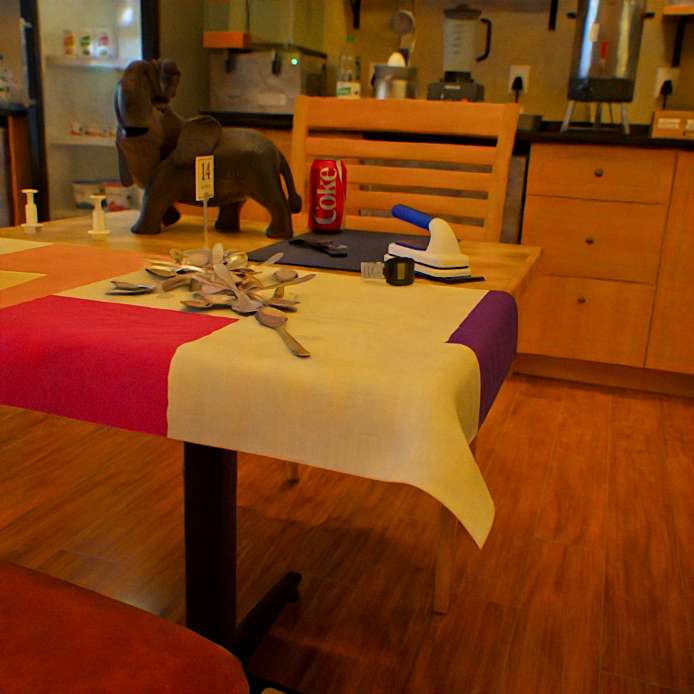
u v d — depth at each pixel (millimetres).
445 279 928
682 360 2726
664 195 2615
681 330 2704
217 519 1099
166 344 621
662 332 2727
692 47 3016
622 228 2685
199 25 3313
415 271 967
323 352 626
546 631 1453
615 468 2180
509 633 1443
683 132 2833
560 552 1730
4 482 1938
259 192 1211
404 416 545
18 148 3405
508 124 1653
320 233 1276
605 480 2101
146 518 1796
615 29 2729
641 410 2653
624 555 1729
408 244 994
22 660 611
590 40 2771
